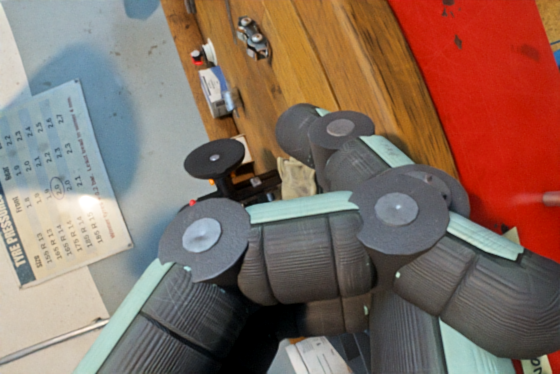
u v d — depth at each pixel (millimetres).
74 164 600
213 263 57
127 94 628
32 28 587
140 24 633
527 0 177
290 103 256
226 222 64
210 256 59
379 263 54
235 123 652
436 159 139
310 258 55
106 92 619
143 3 634
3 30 576
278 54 235
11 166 572
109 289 615
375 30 134
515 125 172
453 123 162
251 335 76
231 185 378
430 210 53
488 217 166
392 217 54
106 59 619
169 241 64
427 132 138
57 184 592
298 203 64
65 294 596
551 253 176
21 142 577
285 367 680
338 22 137
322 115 110
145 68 636
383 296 61
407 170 76
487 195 166
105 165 619
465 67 165
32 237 579
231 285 59
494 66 170
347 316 76
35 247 580
